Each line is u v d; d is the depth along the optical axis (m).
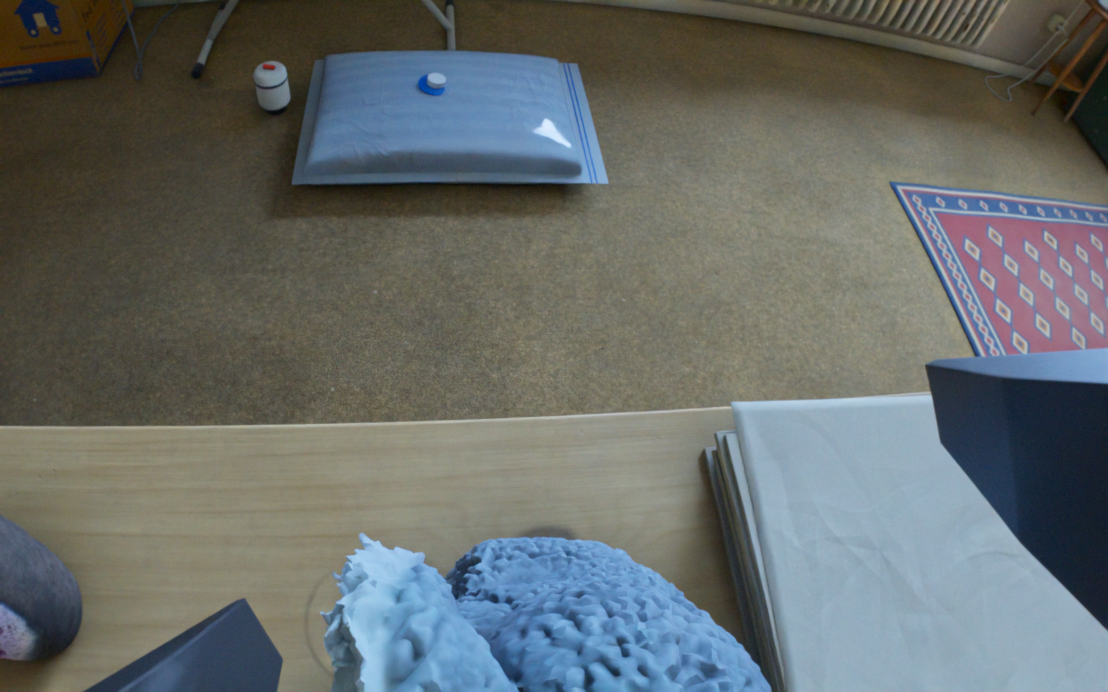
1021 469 0.051
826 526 0.297
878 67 2.074
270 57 1.642
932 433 0.334
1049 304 1.555
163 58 1.602
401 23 1.788
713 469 0.333
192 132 1.457
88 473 0.288
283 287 1.257
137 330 1.159
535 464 0.327
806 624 0.270
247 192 1.375
